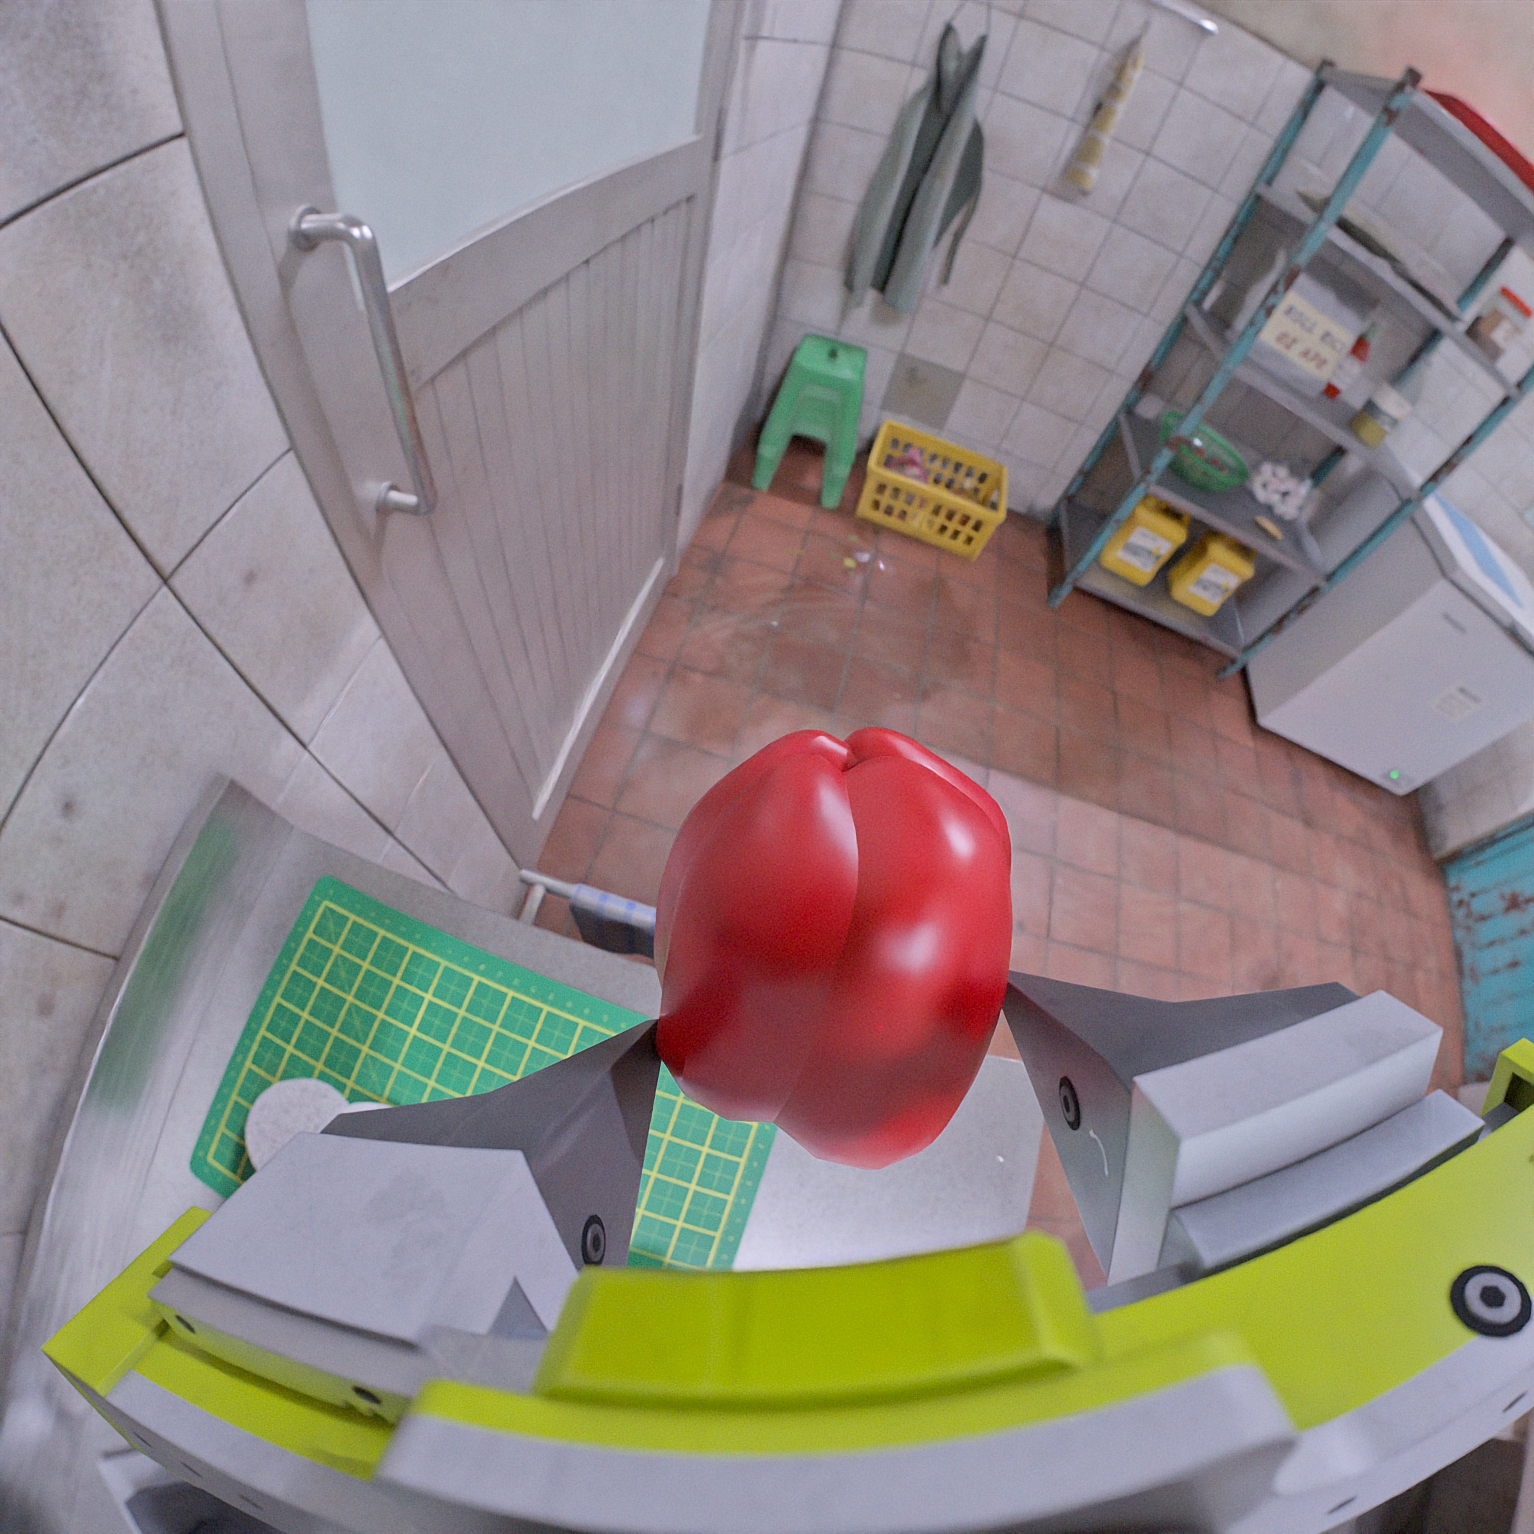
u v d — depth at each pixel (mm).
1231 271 1130
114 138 110
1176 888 1420
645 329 835
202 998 320
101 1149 221
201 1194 267
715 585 1620
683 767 1361
